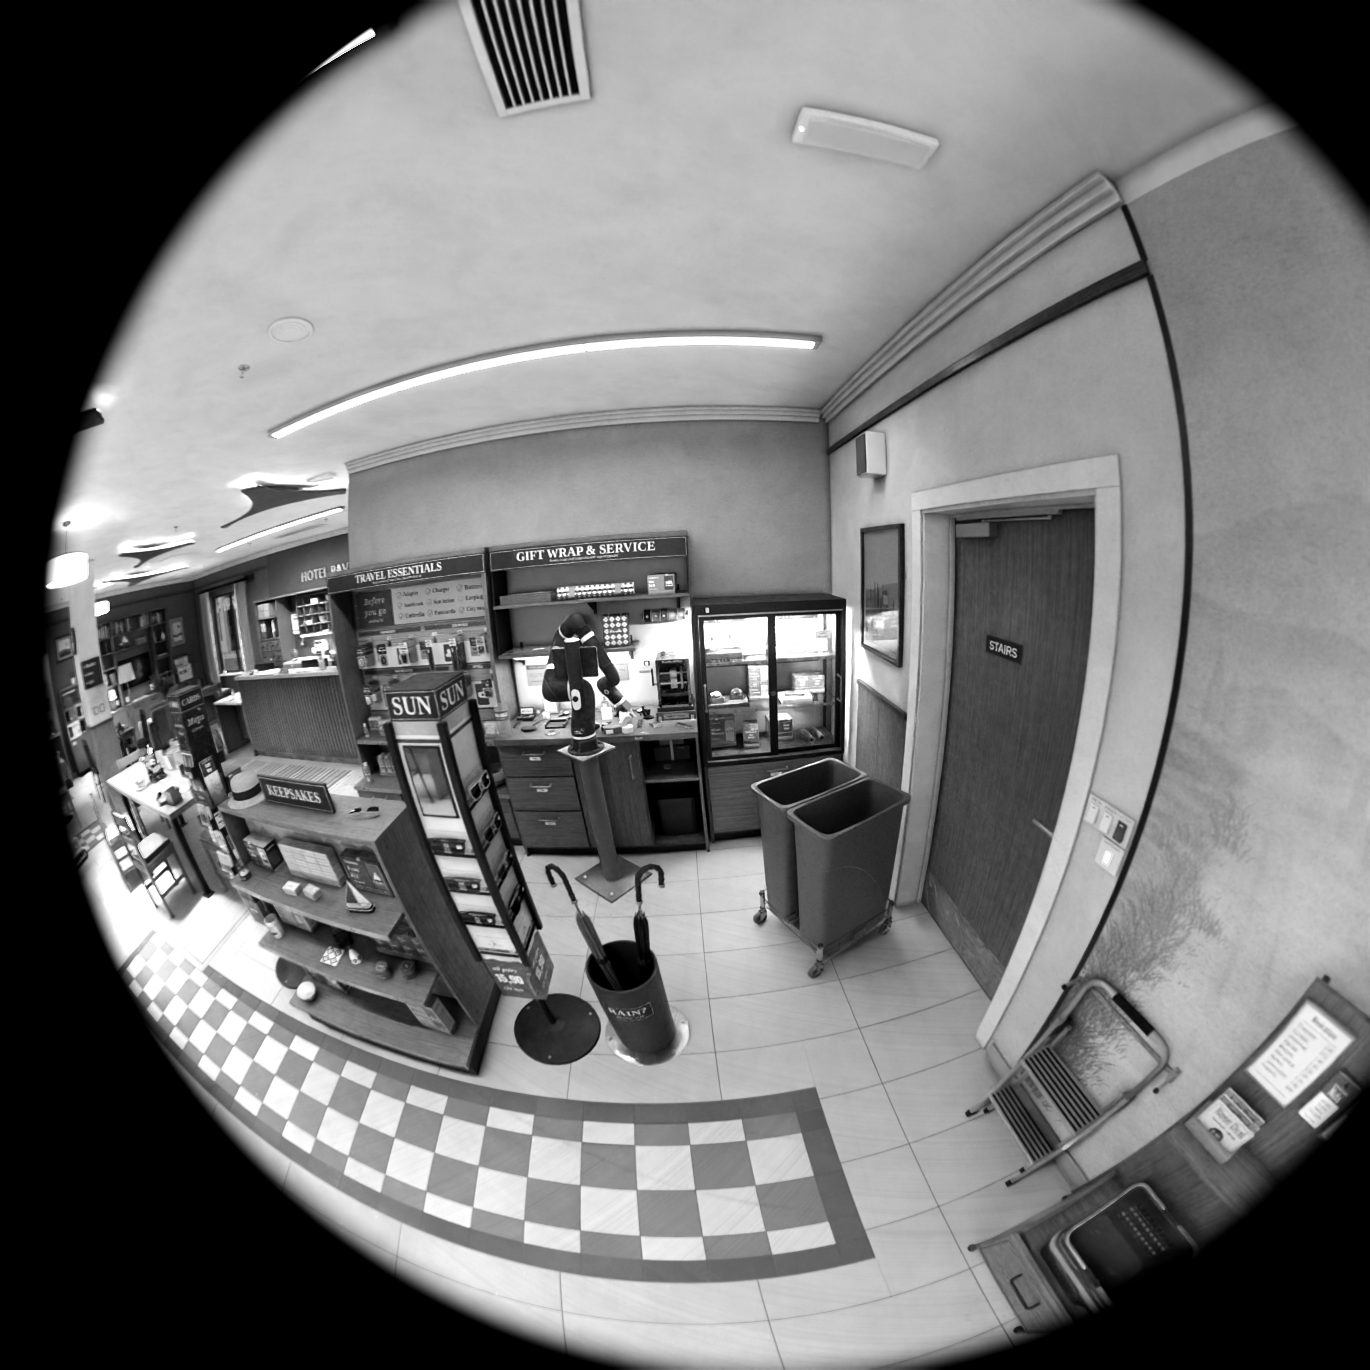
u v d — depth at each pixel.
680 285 1.272
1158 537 0.752
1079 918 0.956
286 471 1.831
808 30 0.249
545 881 2.397
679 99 0.430
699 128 0.532
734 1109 1.089
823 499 3.096
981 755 1.771
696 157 0.635
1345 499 0.284
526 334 1.415
